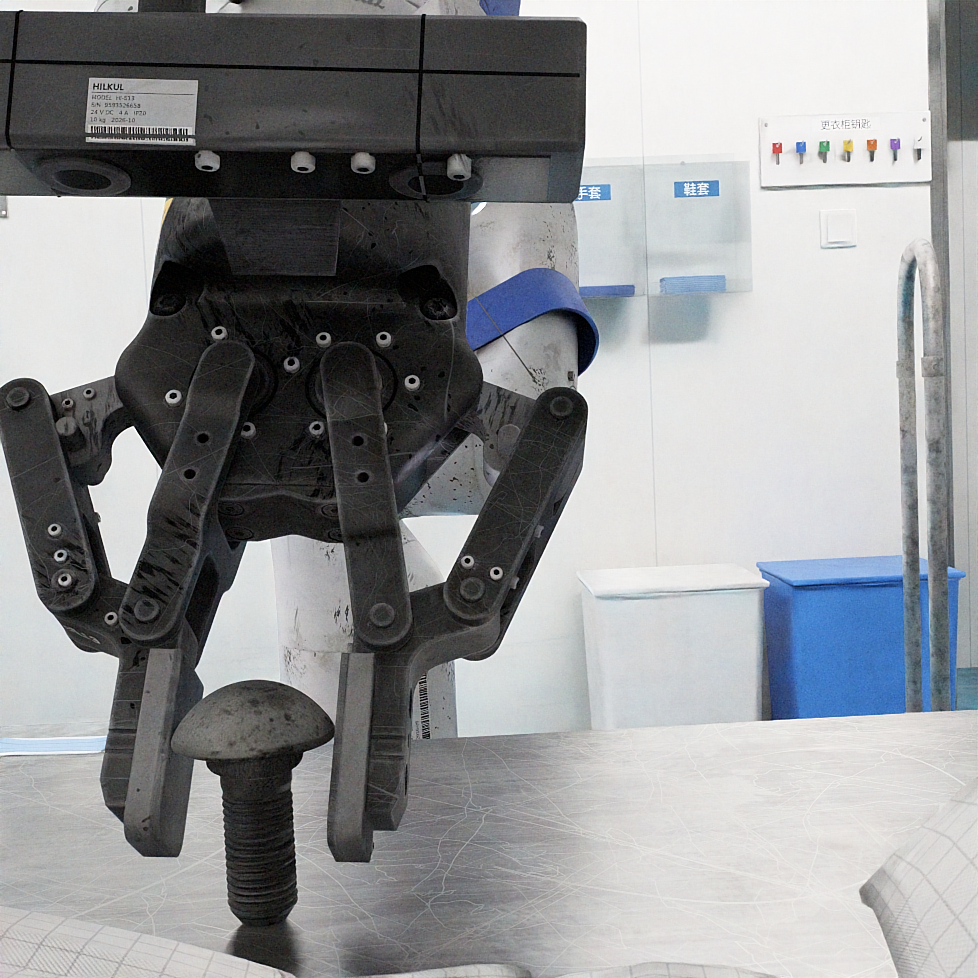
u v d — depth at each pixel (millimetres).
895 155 3081
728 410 3134
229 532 300
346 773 257
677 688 2823
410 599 278
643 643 2810
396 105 243
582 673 3160
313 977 238
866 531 3170
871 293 3132
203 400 289
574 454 295
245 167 252
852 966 233
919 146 3082
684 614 2808
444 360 302
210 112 243
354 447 284
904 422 2599
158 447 295
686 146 3088
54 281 3041
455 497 679
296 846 308
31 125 244
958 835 129
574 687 3162
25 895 284
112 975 174
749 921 254
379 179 257
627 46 3066
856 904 260
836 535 3167
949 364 3147
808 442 3148
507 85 243
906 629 2632
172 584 275
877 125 3091
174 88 244
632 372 3118
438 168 248
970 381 4274
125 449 3074
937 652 2249
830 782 340
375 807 258
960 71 4205
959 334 4262
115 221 3039
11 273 3035
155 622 271
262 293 308
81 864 302
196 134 243
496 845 303
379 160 247
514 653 3149
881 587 2823
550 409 293
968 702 3877
